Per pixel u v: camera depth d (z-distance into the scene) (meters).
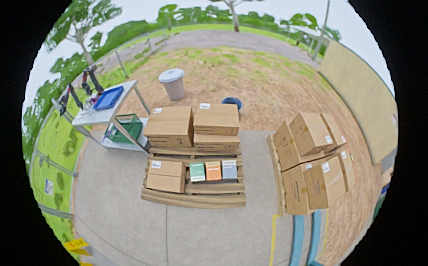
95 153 1.325
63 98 0.358
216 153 1.242
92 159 1.248
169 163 1.005
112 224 0.704
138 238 0.688
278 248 0.588
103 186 1.019
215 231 0.848
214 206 0.911
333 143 0.678
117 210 0.861
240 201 0.928
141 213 0.912
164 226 0.855
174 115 1.184
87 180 0.996
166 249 0.663
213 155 1.362
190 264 0.553
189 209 1.002
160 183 0.887
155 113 1.213
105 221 0.692
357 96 1.471
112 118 0.687
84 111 0.758
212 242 0.762
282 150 1.134
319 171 0.541
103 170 1.169
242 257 0.602
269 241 0.688
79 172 1.032
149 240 0.705
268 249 0.615
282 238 0.671
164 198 0.943
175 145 1.257
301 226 0.654
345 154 0.535
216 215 0.963
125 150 1.403
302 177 0.725
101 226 0.607
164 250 0.650
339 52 1.687
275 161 1.213
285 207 0.923
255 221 0.884
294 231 0.656
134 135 1.233
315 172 0.584
